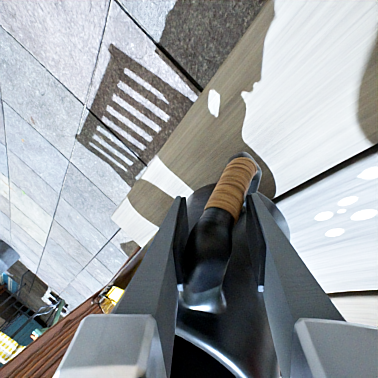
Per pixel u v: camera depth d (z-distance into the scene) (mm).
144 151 1106
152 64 842
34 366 583
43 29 1006
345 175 173
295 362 54
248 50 160
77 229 2058
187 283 94
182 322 98
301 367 51
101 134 1193
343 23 134
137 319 54
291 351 60
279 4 141
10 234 3304
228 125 196
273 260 72
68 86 1118
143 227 357
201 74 773
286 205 211
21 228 2894
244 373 94
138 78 902
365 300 227
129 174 1262
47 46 1046
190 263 89
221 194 103
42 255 3164
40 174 1805
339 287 233
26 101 1355
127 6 777
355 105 149
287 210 214
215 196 103
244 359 96
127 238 1690
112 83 978
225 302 106
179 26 729
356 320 246
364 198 176
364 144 158
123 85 956
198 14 687
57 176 1687
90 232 1957
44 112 1330
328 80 148
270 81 164
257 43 156
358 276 216
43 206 2150
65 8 899
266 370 101
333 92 150
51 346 627
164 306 69
